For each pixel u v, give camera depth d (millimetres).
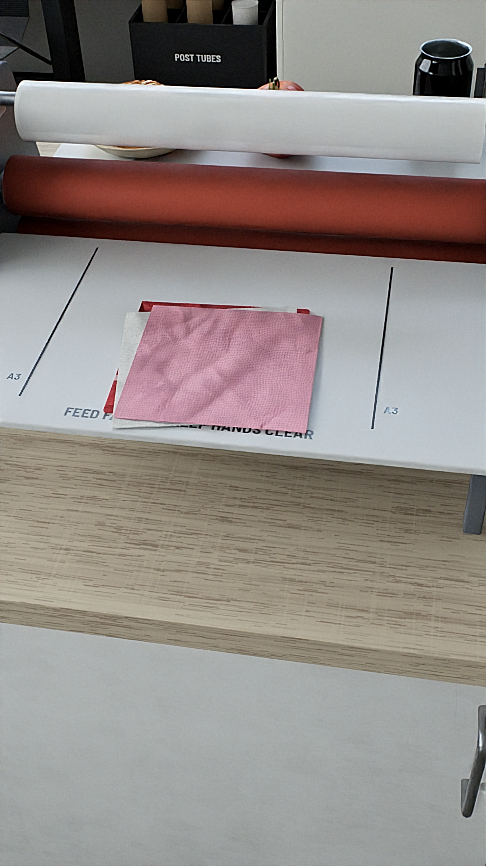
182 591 836
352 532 877
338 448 808
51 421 847
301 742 946
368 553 858
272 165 1168
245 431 827
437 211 971
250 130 949
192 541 877
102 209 1038
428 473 927
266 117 941
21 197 1046
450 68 1093
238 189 1002
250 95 949
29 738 1042
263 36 2904
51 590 842
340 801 1010
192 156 1193
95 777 1075
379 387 862
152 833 1144
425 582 832
